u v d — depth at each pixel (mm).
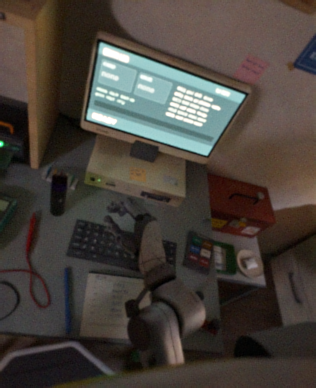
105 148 837
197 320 472
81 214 763
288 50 759
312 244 1499
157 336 411
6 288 607
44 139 790
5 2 463
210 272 789
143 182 810
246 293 1191
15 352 975
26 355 978
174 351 422
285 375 94
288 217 1446
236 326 1556
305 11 669
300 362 103
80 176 831
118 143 866
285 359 104
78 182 817
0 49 794
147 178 824
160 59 640
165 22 716
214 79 669
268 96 876
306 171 1152
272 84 843
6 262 636
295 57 773
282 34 726
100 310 635
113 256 719
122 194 843
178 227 840
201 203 923
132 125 774
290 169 1147
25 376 946
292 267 1599
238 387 87
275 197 1309
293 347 163
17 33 756
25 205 726
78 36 755
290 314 1539
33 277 637
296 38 733
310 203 1335
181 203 896
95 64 654
